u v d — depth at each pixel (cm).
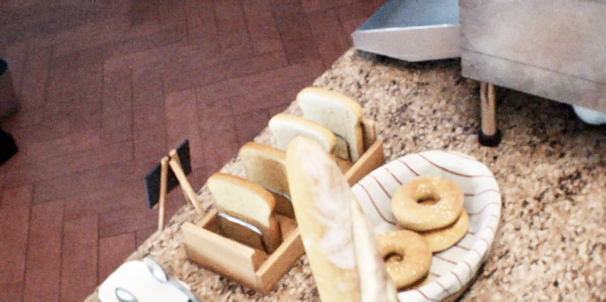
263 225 114.9
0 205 287.9
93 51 363.2
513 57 116.1
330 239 57.6
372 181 117.6
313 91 127.3
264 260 117.3
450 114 138.8
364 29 154.4
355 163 126.2
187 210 129.8
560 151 127.4
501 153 129.2
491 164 127.6
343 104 124.7
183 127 307.7
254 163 120.7
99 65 352.7
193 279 118.0
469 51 120.3
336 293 60.1
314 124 121.0
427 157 119.5
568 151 127.1
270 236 115.4
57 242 268.2
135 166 293.8
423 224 110.7
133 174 290.4
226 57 341.3
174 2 387.1
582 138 128.9
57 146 310.8
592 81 110.2
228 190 115.0
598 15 103.7
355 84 149.5
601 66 107.9
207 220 121.0
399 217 112.5
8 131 324.3
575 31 107.3
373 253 59.8
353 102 124.7
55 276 255.8
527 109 136.8
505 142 131.1
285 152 116.9
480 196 114.2
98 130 314.7
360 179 126.7
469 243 114.1
